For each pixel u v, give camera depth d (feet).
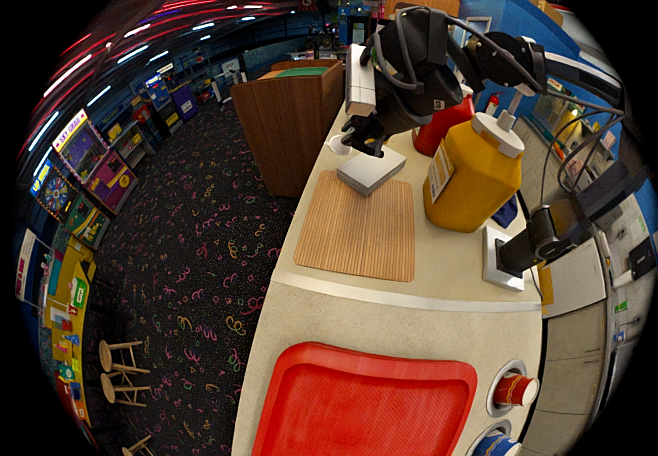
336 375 0.652
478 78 0.321
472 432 0.436
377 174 1.250
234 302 3.956
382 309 0.922
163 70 5.633
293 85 2.372
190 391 2.607
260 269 4.388
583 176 1.873
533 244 0.664
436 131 1.283
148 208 5.588
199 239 4.812
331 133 1.696
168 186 6.138
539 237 0.605
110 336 2.698
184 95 8.181
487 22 2.161
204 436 1.892
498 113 5.163
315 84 2.323
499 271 0.919
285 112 2.872
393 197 1.266
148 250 4.599
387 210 1.212
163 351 3.041
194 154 7.134
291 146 3.598
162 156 7.605
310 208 1.227
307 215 1.200
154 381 2.450
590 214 0.272
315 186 1.322
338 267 1.029
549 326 2.587
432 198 1.073
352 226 1.156
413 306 0.917
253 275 4.309
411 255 1.053
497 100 4.394
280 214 5.176
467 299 0.910
